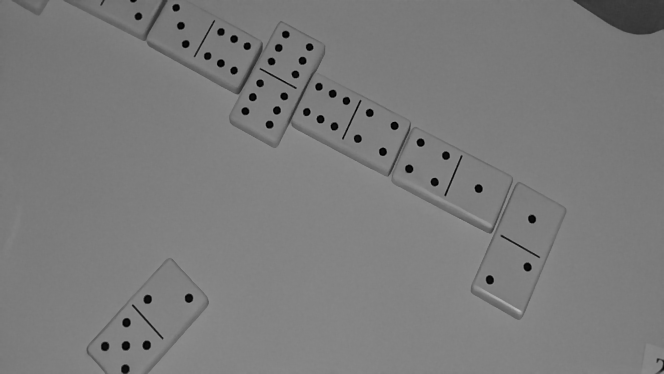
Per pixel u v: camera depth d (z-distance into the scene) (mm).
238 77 537
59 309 505
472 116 542
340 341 504
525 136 539
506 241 513
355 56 551
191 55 541
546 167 534
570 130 541
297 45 544
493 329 507
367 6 560
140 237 518
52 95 540
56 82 543
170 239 518
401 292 512
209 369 498
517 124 541
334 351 502
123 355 492
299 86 537
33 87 542
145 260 514
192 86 544
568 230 524
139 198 524
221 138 535
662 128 542
